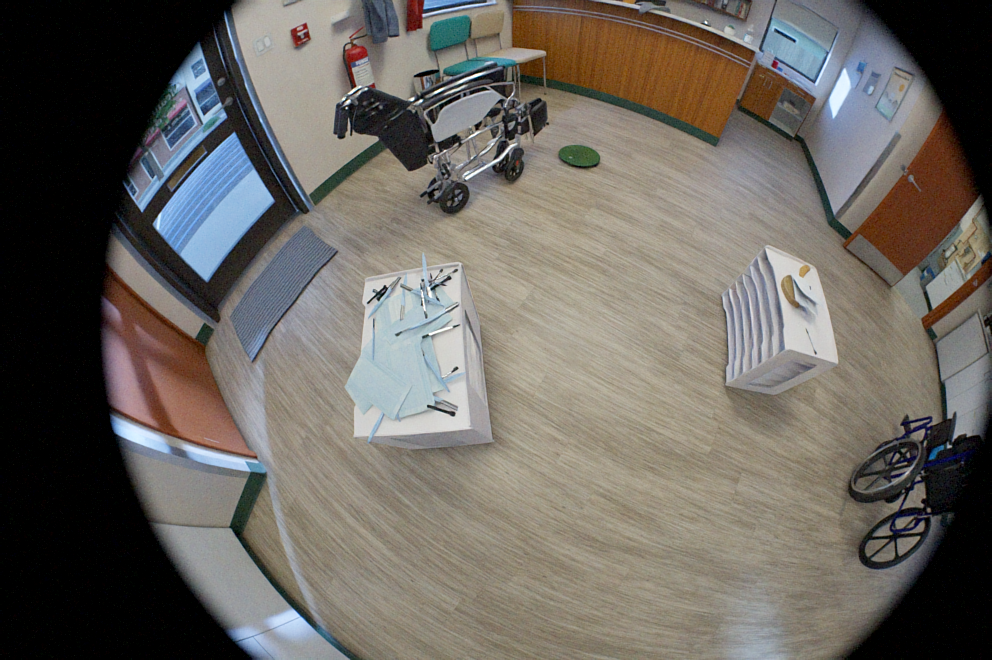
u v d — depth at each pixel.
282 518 0.708
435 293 0.767
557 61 2.108
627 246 1.420
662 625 0.656
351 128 0.756
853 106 1.353
